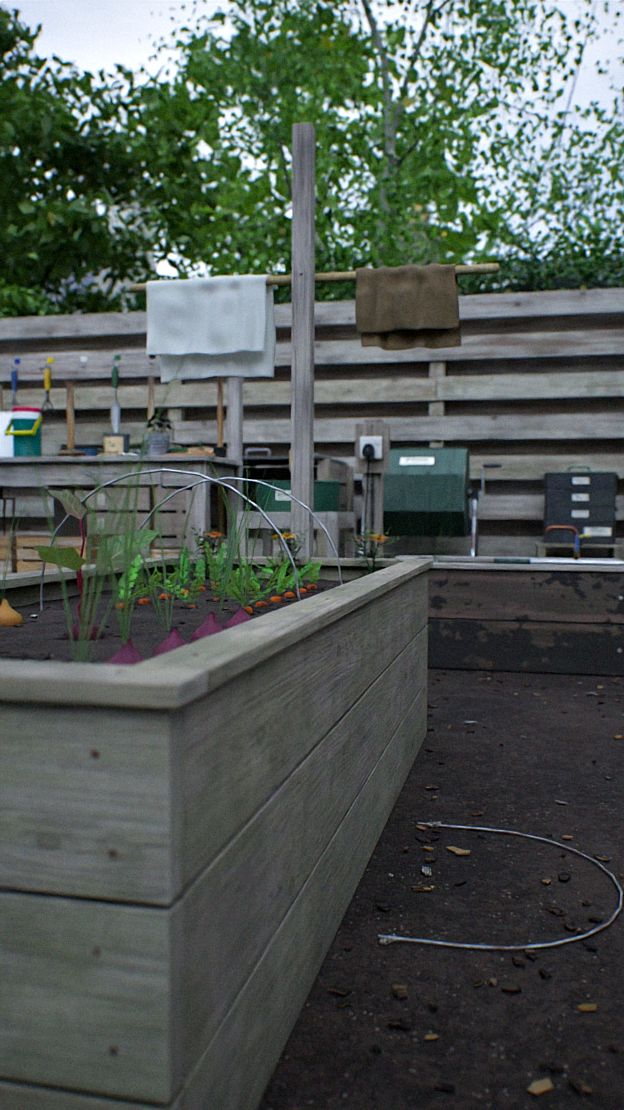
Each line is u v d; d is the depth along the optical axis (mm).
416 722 2310
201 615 1678
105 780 709
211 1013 801
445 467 5424
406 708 2107
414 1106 960
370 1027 1107
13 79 10974
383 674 1755
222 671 779
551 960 1275
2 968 737
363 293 2625
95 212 8600
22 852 729
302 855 1126
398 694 1968
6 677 712
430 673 3559
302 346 2628
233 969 861
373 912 1426
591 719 2773
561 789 2067
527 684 3309
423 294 2591
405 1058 1044
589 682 3383
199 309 2750
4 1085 743
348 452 6346
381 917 1408
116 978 714
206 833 782
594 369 5951
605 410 5946
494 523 6140
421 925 1382
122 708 704
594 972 1242
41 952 729
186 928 738
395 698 1923
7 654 1207
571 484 5431
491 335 5975
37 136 8898
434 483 5404
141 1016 711
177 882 717
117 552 1366
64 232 8719
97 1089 723
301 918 1126
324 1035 1090
